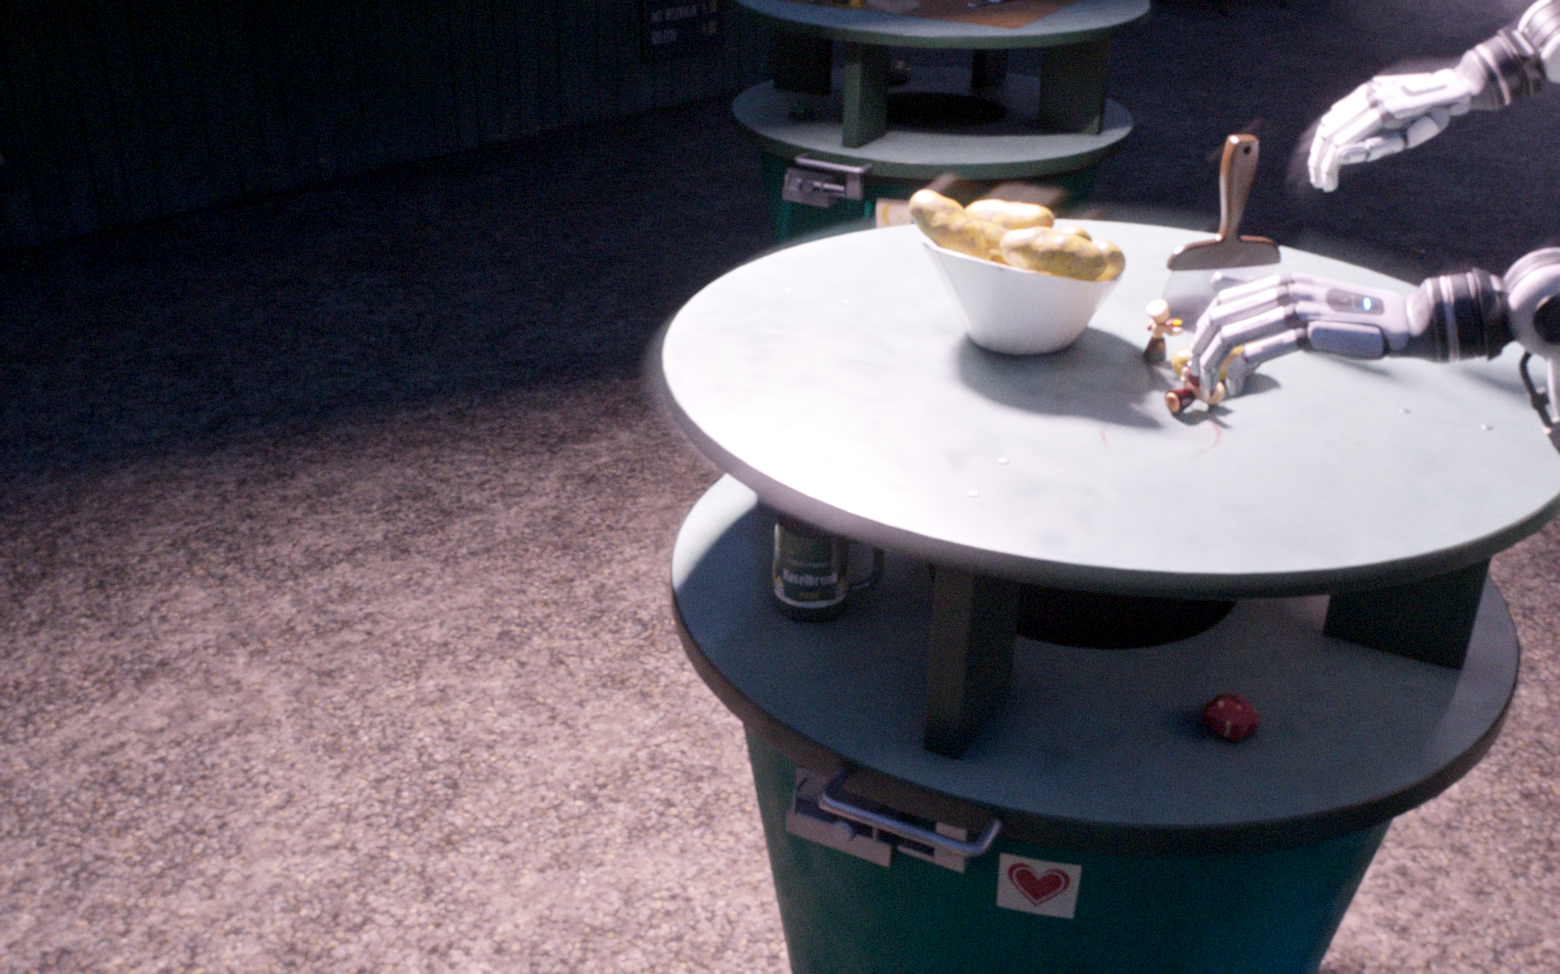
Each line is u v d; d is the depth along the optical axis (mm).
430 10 5557
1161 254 1835
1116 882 1404
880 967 1595
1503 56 1490
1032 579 1206
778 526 1541
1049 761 1371
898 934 1545
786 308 1660
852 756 1373
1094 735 1406
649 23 6267
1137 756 1380
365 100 5489
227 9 5025
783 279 1739
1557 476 1335
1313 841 1327
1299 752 1389
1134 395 1472
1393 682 1488
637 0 6209
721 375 1499
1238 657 1522
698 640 1534
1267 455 1362
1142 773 1358
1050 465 1339
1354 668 1508
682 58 6480
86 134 4838
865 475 1316
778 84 3575
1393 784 1350
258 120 5227
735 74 6726
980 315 1529
